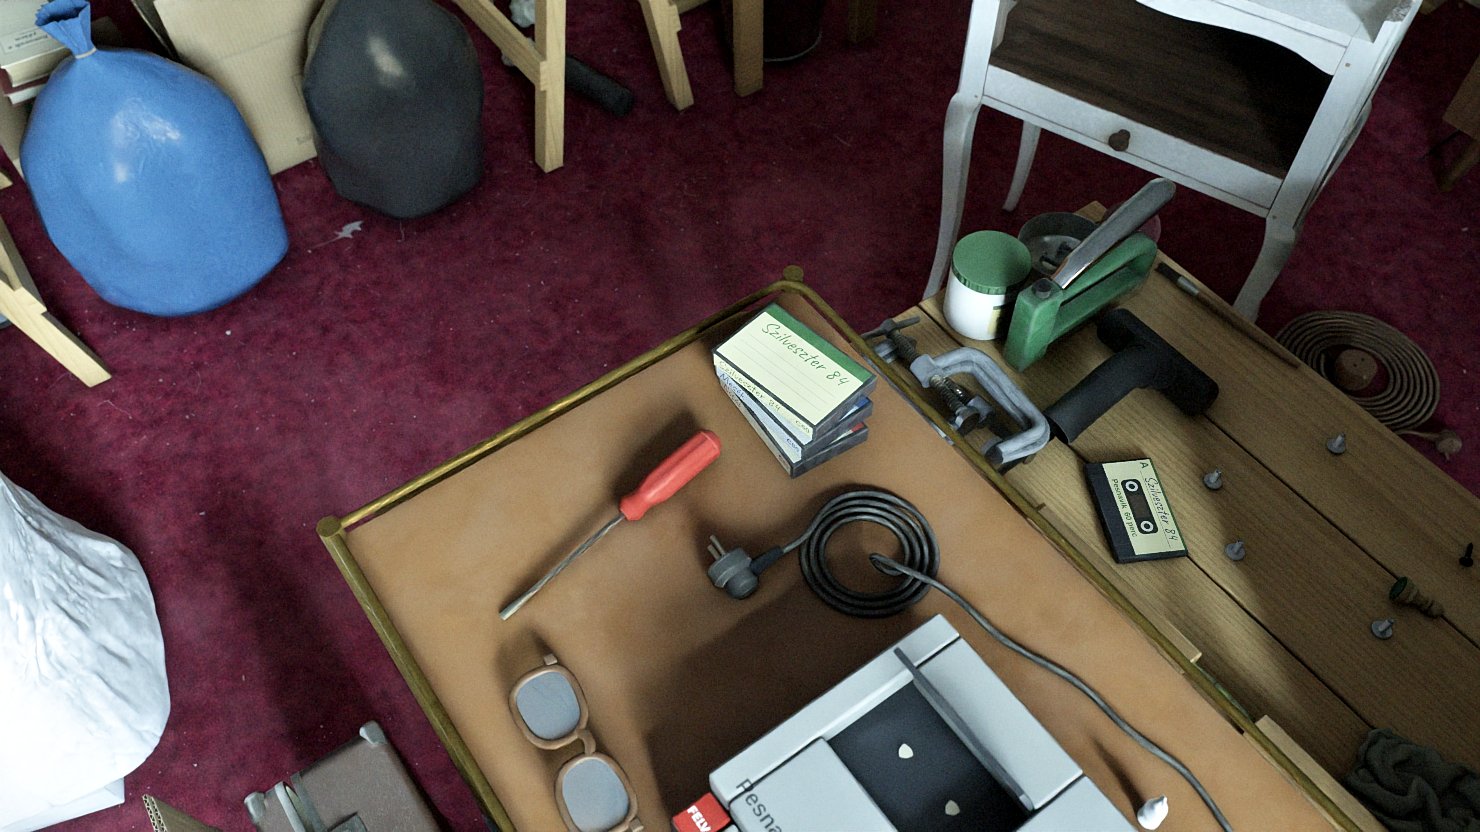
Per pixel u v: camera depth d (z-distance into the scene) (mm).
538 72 1962
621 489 894
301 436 1786
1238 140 1394
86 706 1349
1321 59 1249
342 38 1792
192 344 1895
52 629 1304
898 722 737
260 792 1123
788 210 2055
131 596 1505
